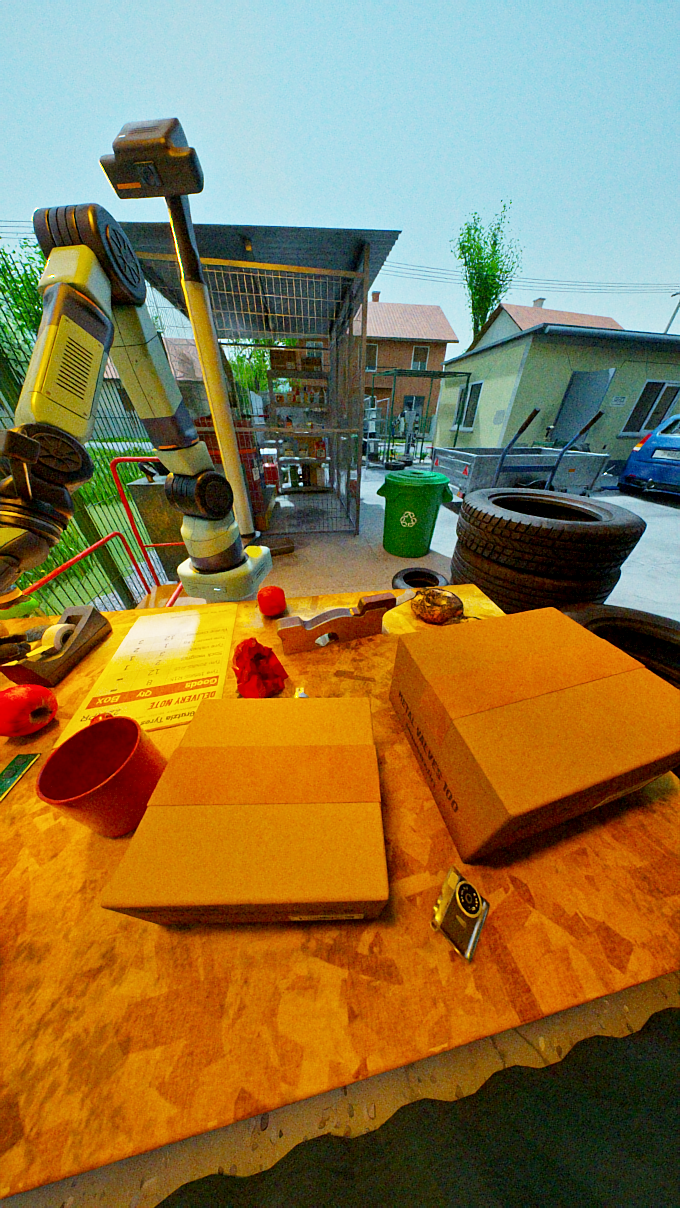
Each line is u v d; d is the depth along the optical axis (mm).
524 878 258
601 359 5467
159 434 545
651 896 249
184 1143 491
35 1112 167
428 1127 425
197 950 220
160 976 210
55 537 313
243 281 2321
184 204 525
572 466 3510
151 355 472
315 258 2025
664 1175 253
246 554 810
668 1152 274
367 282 1966
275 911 199
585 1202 268
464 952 214
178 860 195
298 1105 521
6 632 455
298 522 3459
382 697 425
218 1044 187
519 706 260
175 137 454
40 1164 155
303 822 214
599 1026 594
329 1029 193
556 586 906
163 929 229
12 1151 158
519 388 5532
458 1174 321
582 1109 369
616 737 236
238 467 796
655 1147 283
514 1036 583
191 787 233
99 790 236
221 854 198
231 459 774
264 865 193
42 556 307
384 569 2405
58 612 1757
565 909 242
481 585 1067
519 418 5860
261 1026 193
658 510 4258
